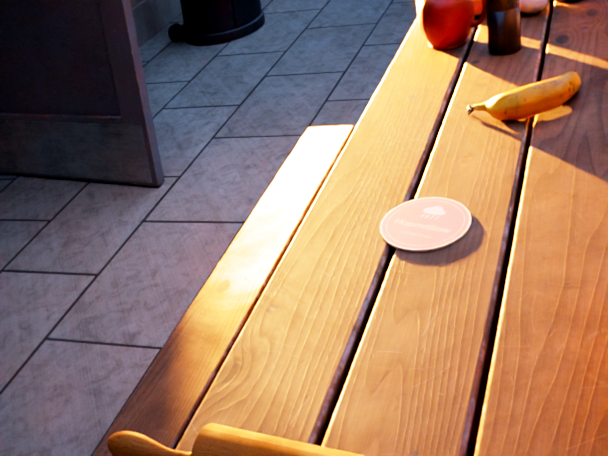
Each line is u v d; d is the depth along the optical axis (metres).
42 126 3.283
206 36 4.484
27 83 3.255
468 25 1.301
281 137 3.298
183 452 0.612
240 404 0.702
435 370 0.694
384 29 4.184
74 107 3.181
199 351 1.376
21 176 3.466
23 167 3.430
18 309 2.574
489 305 0.754
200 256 2.642
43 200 3.220
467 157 1.000
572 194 0.886
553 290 0.753
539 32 1.311
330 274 0.843
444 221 0.882
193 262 2.619
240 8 4.469
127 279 2.605
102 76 3.054
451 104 1.139
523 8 1.376
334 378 0.709
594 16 1.330
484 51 1.283
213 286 1.534
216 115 3.624
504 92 1.057
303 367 0.728
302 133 3.293
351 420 0.663
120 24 2.906
